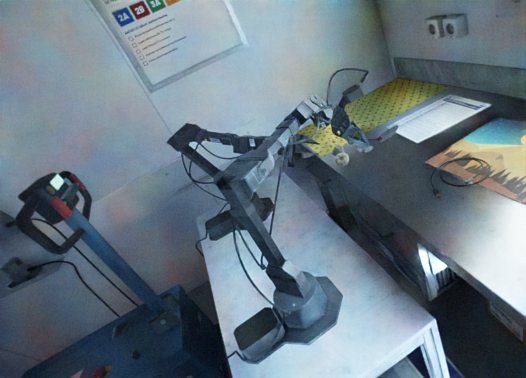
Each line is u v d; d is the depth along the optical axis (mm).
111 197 1435
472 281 625
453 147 975
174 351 1199
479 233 687
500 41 1060
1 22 1130
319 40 1528
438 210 786
